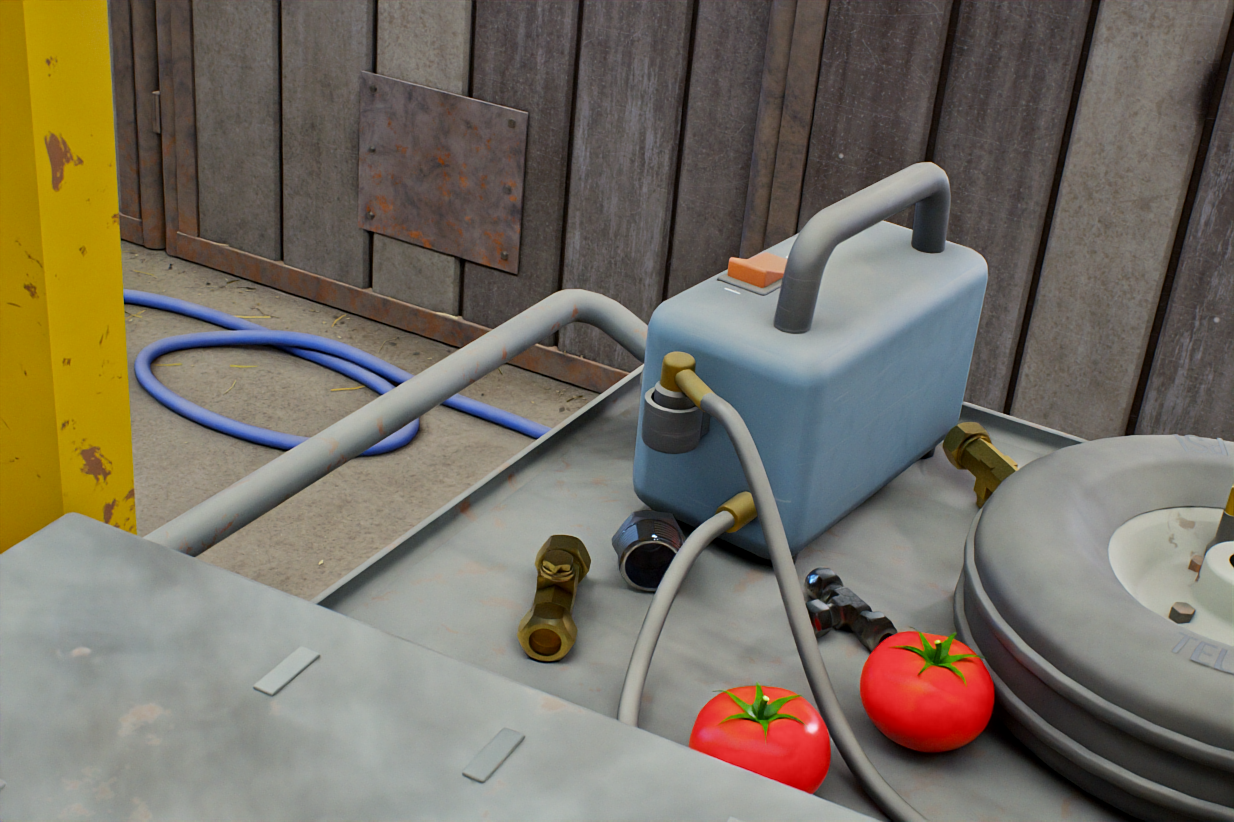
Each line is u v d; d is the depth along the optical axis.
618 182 2.492
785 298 0.835
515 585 0.853
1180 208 2.059
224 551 2.184
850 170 2.242
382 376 2.611
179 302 2.773
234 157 2.829
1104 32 2.017
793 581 0.759
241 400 2.543
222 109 2.801
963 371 0.978
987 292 2.217
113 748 0.397
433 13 2.532
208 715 0.410
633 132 2.448
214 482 2.331
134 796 0.383
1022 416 2.259
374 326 2.803
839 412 0.850
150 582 0.457
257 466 2.377
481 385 2.649
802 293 0.830
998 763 0.760
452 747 0.407
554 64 2.468
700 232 2.456
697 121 2.390
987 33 2.086
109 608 0.445
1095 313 2.155
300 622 0.447
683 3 2.332
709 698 0.784
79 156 0.461
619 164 2.479
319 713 0.414
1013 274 2.190
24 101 0.440
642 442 0.893
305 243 2.825
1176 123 2.018
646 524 0.851
